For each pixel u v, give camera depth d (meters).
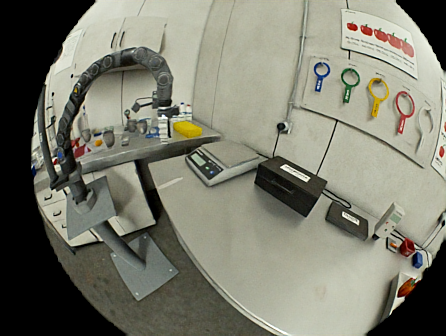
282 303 0.154
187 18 0.797
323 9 0.309
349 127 0.465
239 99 0.894
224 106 1.022
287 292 0.181
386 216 0.258
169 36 0.815
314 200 0.379
